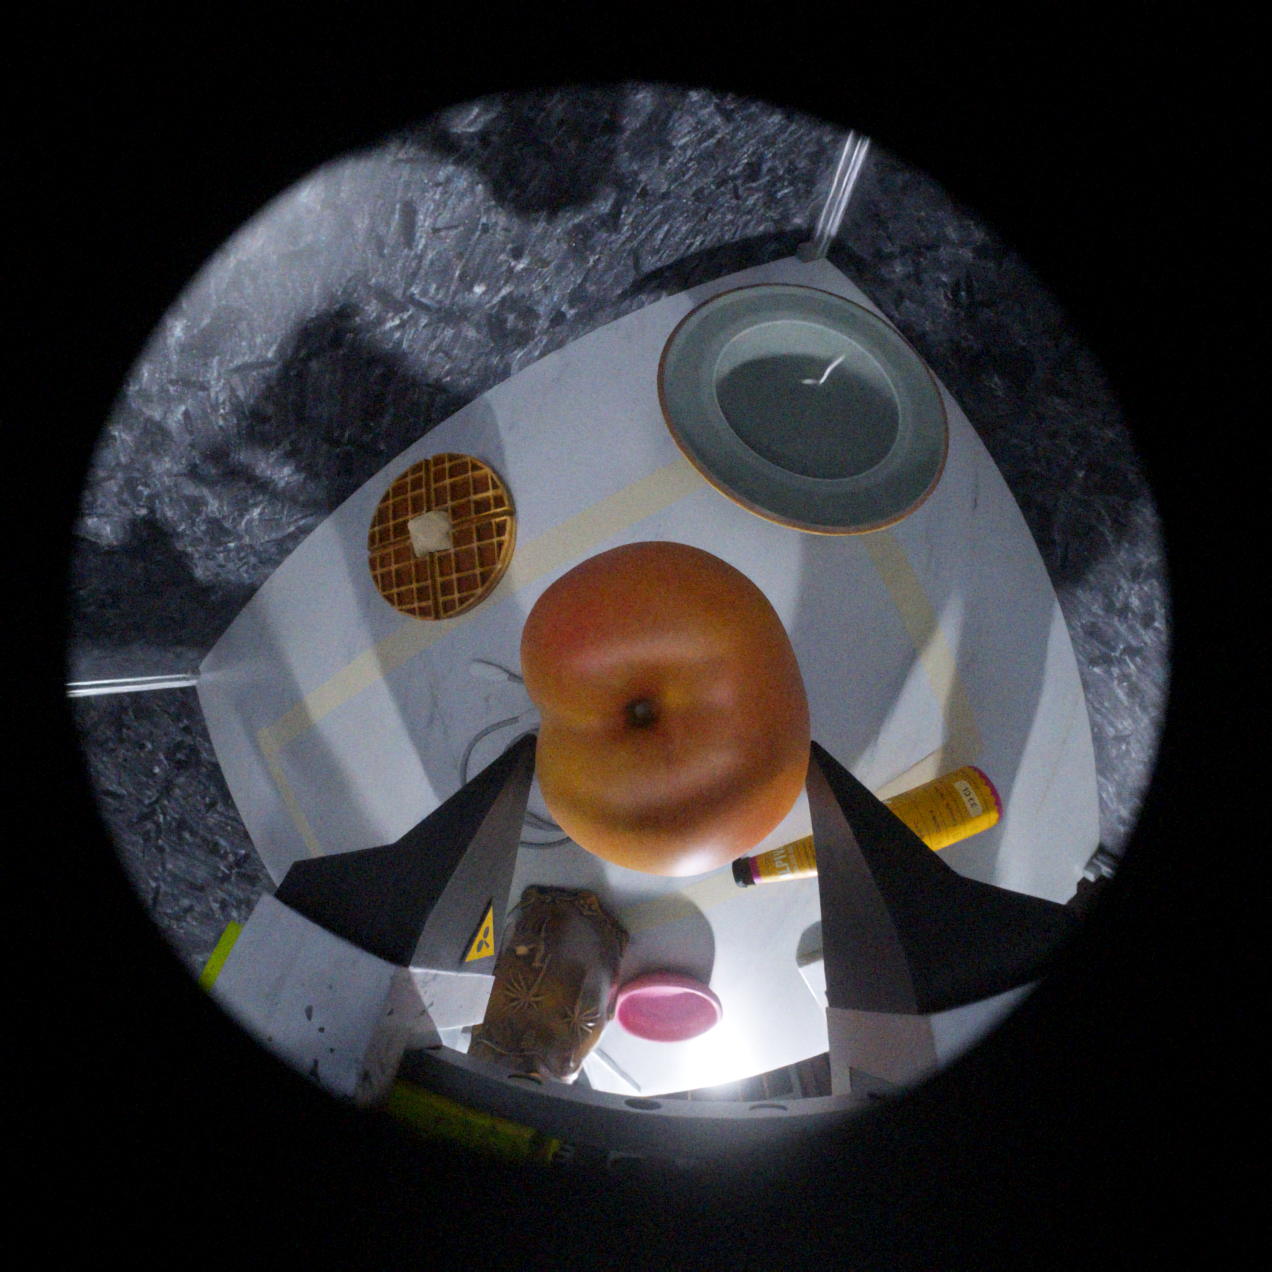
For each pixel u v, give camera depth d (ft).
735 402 0.827
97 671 0.707
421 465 0.996
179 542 0.701
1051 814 0.723
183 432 0.481
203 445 0.549
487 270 0.622
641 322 0.946
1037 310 0.394
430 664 1.024
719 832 0.187
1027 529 0.766
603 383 0.960
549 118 0.319
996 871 0.754
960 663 0.808
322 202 0.295
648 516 0.938
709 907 0.898
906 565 0.836
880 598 0.848
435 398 0.927
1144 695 0.475
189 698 1.200
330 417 0.762
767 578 0.893
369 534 1.003
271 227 0.278
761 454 0.779
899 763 0.831
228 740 1.205
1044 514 0.687
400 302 0.589
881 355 0.693
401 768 1.040
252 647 1.165
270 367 0.526
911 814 0.639
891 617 0.843
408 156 0.297
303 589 1.113
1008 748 0.771
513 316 0.789
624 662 0.207
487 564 0.959
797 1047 0.829
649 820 0.197
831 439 0.835
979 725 0.792
